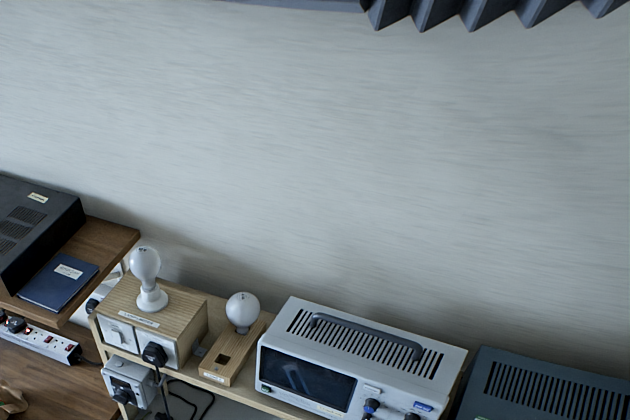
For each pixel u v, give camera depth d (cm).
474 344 98.7
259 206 97.5
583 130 67.8
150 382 112.4
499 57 65.9
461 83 68.9
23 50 96.9
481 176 75.6
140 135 98.2
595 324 85.2
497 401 85.3
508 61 65.8
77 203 116.2
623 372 89.8
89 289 109.9
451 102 70.7
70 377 155.4
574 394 84.9
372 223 89.1
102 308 105.4
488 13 61.0
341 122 78.8
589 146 68.7
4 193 119.1
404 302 98.7
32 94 103.4
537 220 76.9
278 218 97.5
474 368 89.2
